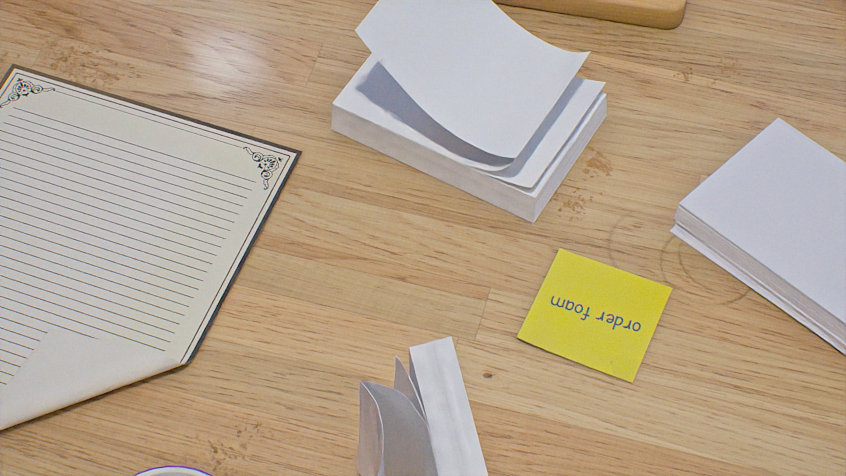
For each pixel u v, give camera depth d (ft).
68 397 3.825
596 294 4.033
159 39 4.475
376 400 3.554
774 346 3.965
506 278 4.066
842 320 3.905
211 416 3.855
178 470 3.425
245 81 4.398
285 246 4.113
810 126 4.326
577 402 3.880
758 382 3.911
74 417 3.851
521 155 4.150
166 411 3.861
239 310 4.012
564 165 4.193
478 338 3.973
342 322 3.995
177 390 3.892
